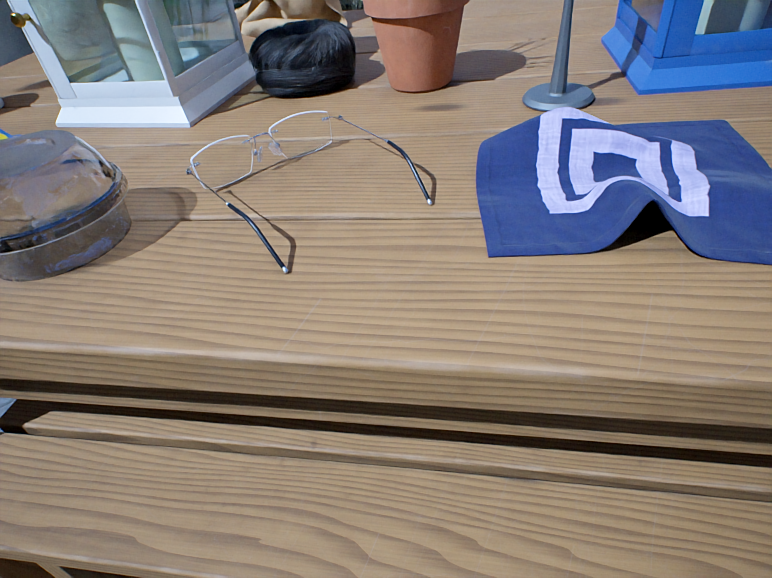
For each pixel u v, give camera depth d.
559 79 0.467
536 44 0.630
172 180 0.445
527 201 0.350
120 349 0.284
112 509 0.547
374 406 0.358
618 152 0.371
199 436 0.607
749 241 0.290
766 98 0.436
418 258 0.317
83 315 0.310
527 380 0.243
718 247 0.290
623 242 0.306
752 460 0.510
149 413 0.644
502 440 0.557
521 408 0.258
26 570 0.797
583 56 0.575
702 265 0.282
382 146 0.451
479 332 0.261
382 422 0.370
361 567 0.472
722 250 0.288
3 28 2.041
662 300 0.264
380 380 0.262
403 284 0.299
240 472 0.564
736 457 0.514
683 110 0.437
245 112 0.559
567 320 0.261
